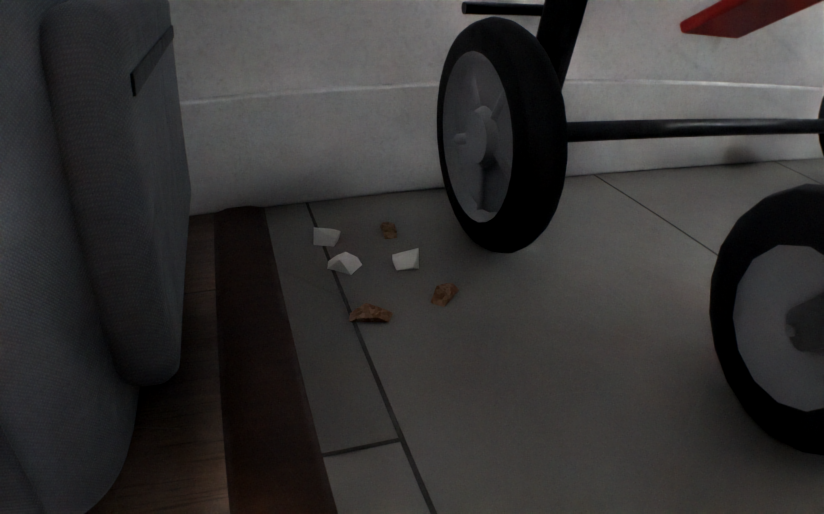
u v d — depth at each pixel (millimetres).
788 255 226
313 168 488
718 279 272
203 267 398
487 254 421
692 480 233
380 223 466
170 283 228
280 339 322
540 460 248
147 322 206
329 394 286
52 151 165
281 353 310
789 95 616
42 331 168
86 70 159
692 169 611
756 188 567
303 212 483
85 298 190
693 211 503
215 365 303
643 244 440
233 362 302
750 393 255
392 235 443
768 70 604
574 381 296
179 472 236
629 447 253
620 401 281
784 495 220
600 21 514
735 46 574
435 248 429
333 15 444
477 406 280
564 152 327
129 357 209
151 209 201
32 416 170
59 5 155
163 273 212
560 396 286
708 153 616
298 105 458
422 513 223
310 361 309
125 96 173
